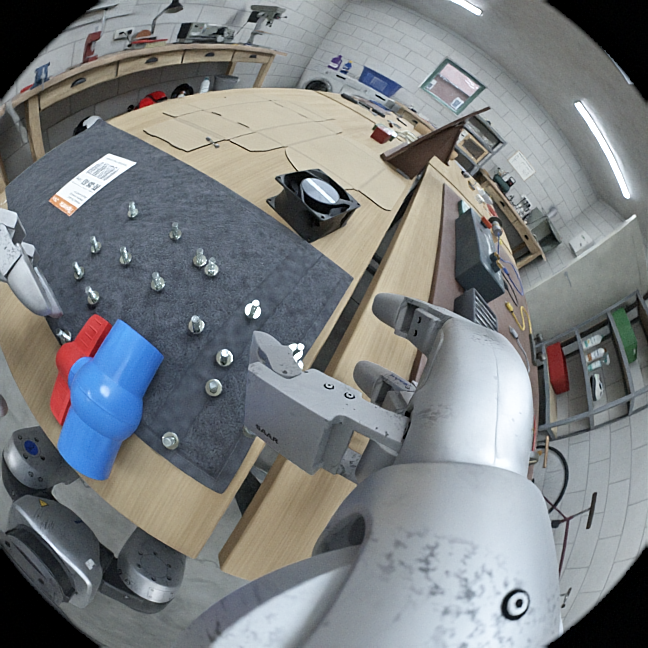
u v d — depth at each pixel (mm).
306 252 241
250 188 252
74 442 60
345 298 245
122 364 93
